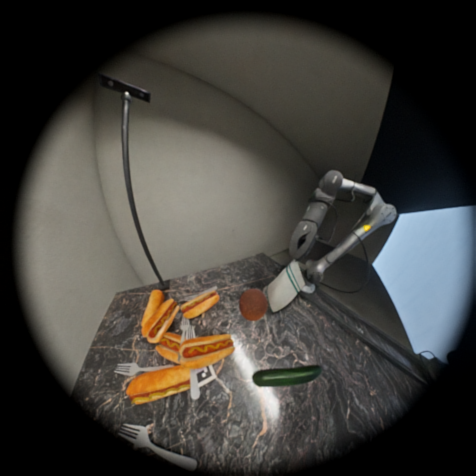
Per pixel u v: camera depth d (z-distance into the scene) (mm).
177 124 397
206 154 654
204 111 432
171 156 507
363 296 959
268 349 188
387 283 1033
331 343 175
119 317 157
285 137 996
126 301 214
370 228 186
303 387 94
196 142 554
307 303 333
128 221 496
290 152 1196
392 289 838
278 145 1015
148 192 524
